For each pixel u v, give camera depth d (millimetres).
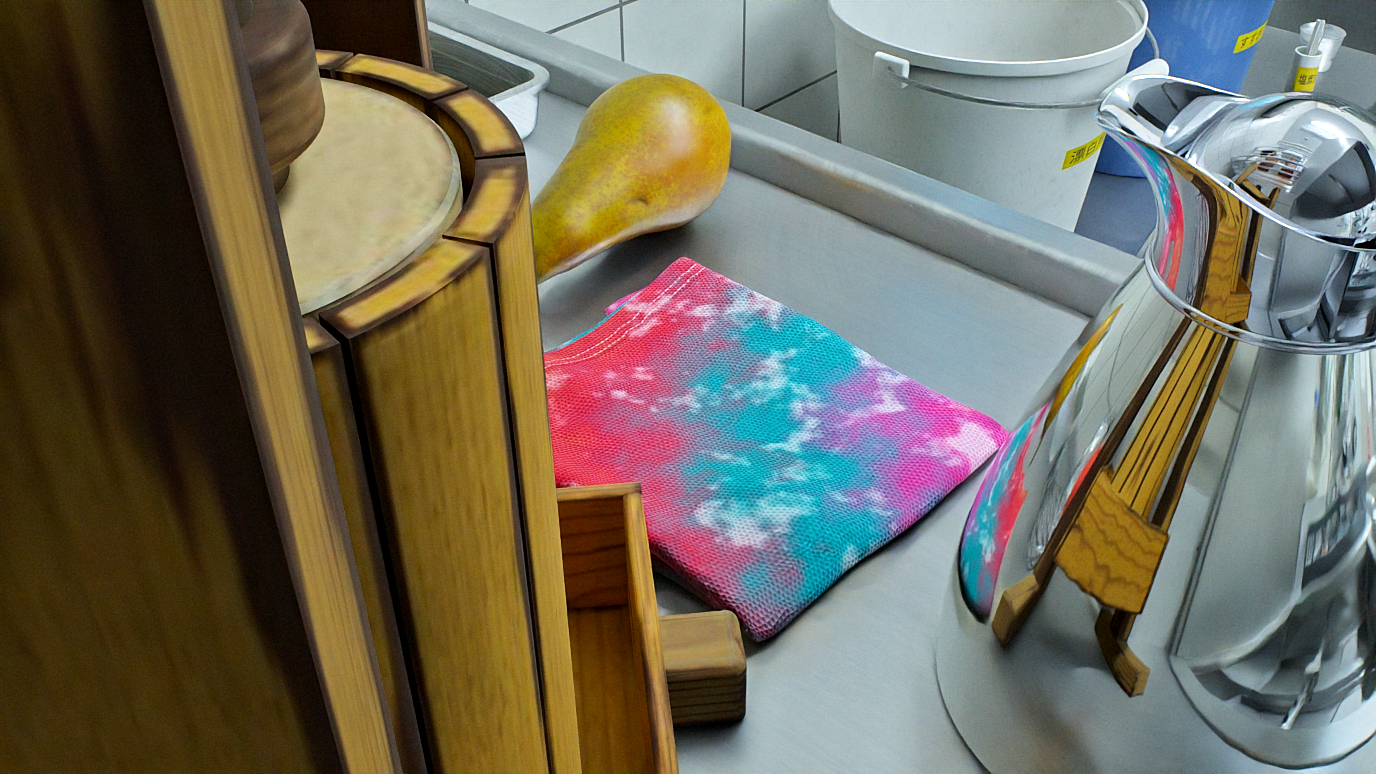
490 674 222
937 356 566
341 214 194
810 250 637
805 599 439
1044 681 359
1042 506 355
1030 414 375
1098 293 581
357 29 267
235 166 106
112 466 106
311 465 128
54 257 94
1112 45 1110
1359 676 332
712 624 409
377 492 184
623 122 601
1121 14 1095
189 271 96
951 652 402
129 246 94
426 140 213
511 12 956
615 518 347
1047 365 560
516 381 204
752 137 691
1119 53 998
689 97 612
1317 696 331
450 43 770
